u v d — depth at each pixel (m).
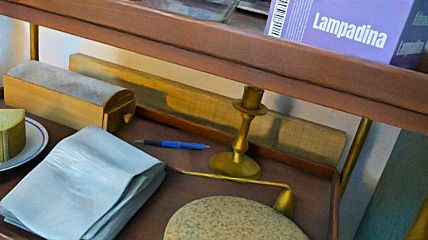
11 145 0.527
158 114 0.748
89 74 0.892
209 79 0.832
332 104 0.233
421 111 0.213
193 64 0.256
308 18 0.279
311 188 0.631
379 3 0.240
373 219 0.712
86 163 0.475
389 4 0.236
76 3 0.264
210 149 0.692
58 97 0.654
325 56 0.220
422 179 0.525
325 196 0.616
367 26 0.248
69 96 0.645
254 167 0.636
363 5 0.248
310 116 0.783
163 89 0.838
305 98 0.238
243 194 0.577
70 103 0.649
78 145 0.490
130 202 0.474
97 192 0.461
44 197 0.427
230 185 0.594
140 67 0.880
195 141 0.710
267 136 0.792
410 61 0.270
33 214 0.409
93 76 0.891
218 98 0.807
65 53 0.939
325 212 0.574
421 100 0.211
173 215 0.460
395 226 0.577
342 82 0.222
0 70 1.033
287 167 0.683
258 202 0.565
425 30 0.264
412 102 0.213
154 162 0.529
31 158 0.527
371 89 0.218
